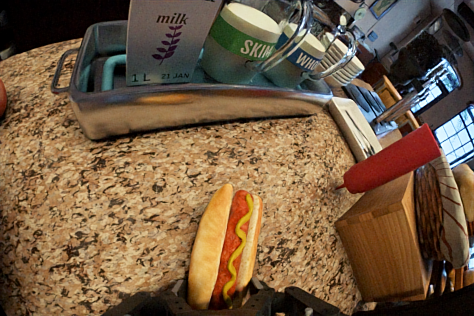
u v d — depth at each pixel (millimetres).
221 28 191
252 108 270
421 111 3879
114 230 149
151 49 159
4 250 57
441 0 1510
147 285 140
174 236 177
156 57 172
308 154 338
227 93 212
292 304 110
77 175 148
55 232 111
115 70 212
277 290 198
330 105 451
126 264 140
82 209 138
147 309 92
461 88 2529
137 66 170
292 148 324
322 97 328
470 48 1699
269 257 215
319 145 370
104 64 188
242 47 200
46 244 99
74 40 199
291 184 286
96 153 169
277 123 335
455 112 2896
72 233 122
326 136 400
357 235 256
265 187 260
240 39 192
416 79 417
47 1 420
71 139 156
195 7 136
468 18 1131
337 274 249
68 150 150
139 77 185
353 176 277
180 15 138
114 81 205
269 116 319
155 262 155
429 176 224
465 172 169
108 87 177
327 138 399
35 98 137
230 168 247
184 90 177
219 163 243
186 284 149
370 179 251
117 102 143
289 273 216
